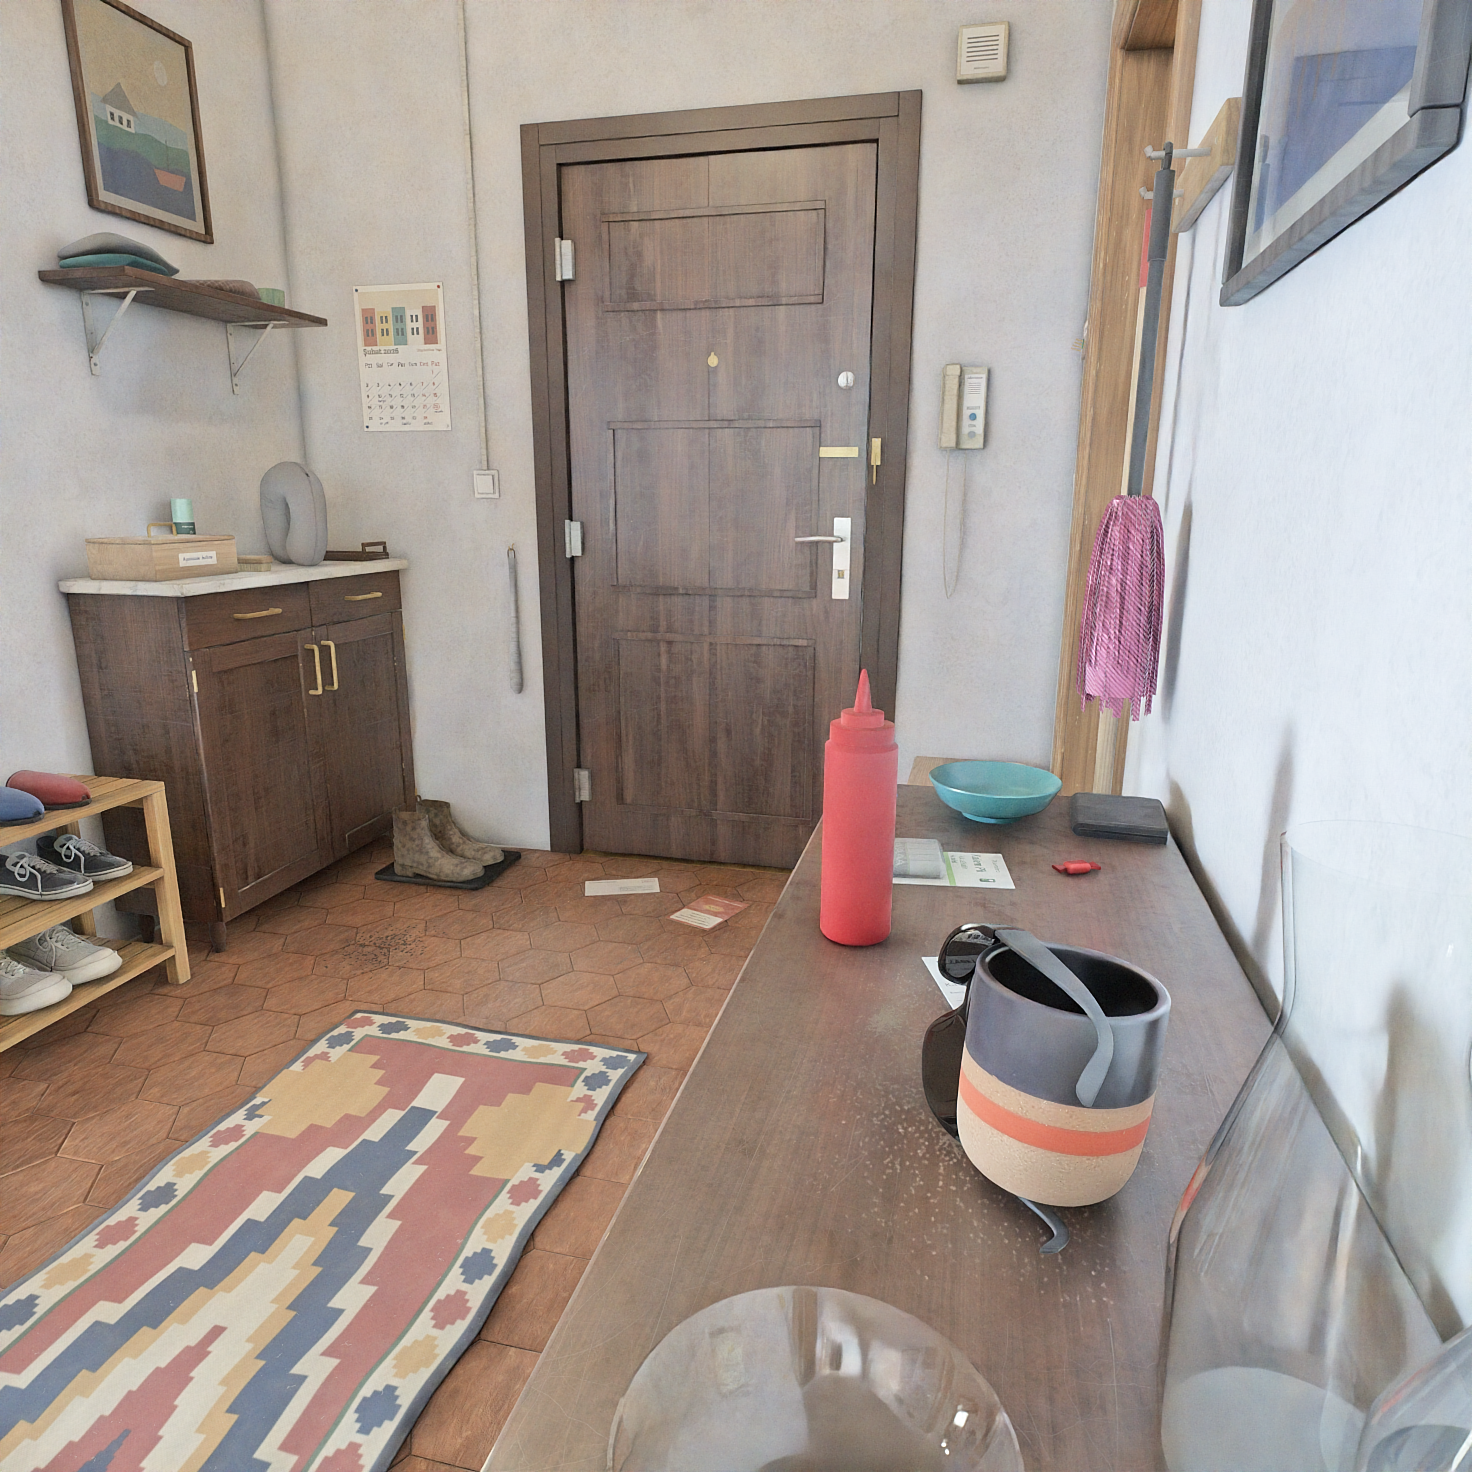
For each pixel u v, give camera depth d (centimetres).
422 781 337.1
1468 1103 42.9
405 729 324.1
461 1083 199.6
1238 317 93.3
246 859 257.2
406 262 296.9
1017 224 256.0
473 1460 122.6
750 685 302.0
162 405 263.0
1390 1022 51.1
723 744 308.5
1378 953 53.1
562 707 317.0
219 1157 176.5
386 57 284.4
